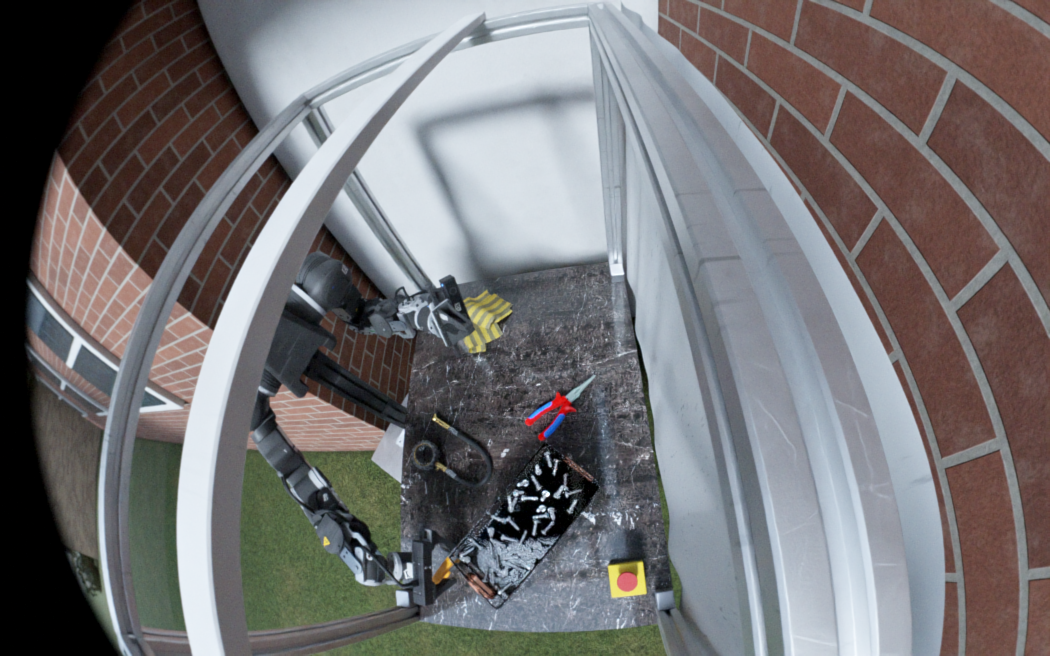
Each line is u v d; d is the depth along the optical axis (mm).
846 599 62
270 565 1130
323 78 543
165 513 1071
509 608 582
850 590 63
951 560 148
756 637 72
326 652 925
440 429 786
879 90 177
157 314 162
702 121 151
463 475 731
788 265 103
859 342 98
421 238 1143
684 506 483
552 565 631
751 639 73
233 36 277
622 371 844
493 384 841
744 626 80
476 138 859
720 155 135
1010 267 113
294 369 489
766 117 359
